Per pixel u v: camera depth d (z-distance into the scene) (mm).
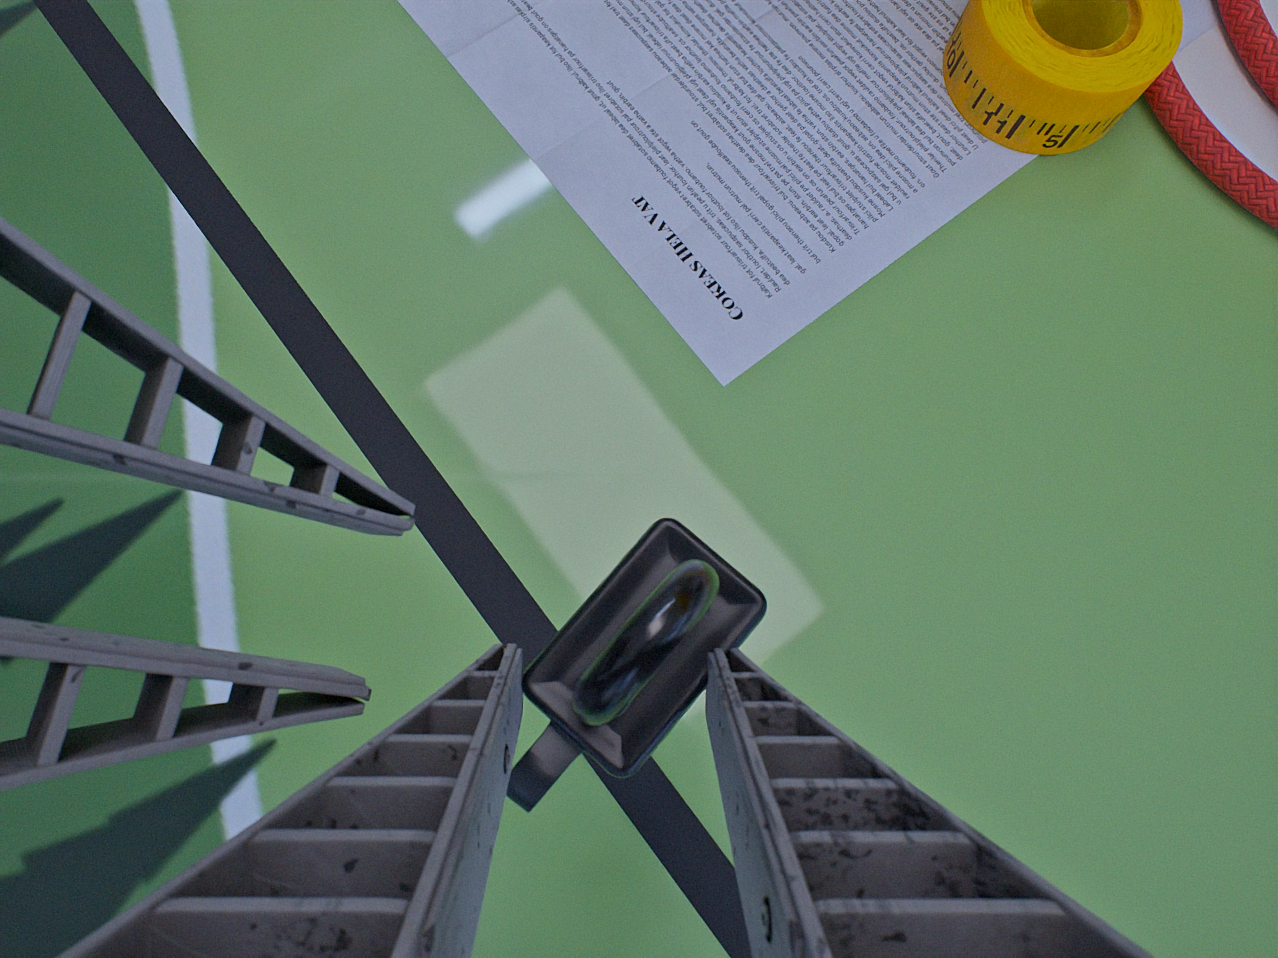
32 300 274
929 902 83
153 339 108
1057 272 290
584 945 231
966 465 271
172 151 290
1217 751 250
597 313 280
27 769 99
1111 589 262
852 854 94
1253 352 285
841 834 95
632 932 232
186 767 239
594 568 258
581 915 233
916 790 104
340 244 283
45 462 261
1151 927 237
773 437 271
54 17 303
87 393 267
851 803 106
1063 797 245
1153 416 277
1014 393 278
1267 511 270
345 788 105
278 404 268
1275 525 269
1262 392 281
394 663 249
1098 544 265
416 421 268
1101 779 247
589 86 303
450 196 290
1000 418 275
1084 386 279
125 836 234
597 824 239
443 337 276
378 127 296
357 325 276
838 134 301
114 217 283
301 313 276
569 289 282
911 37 313
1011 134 295
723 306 282
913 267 289
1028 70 272
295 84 299
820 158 298
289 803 100
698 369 276
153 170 288
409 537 259
